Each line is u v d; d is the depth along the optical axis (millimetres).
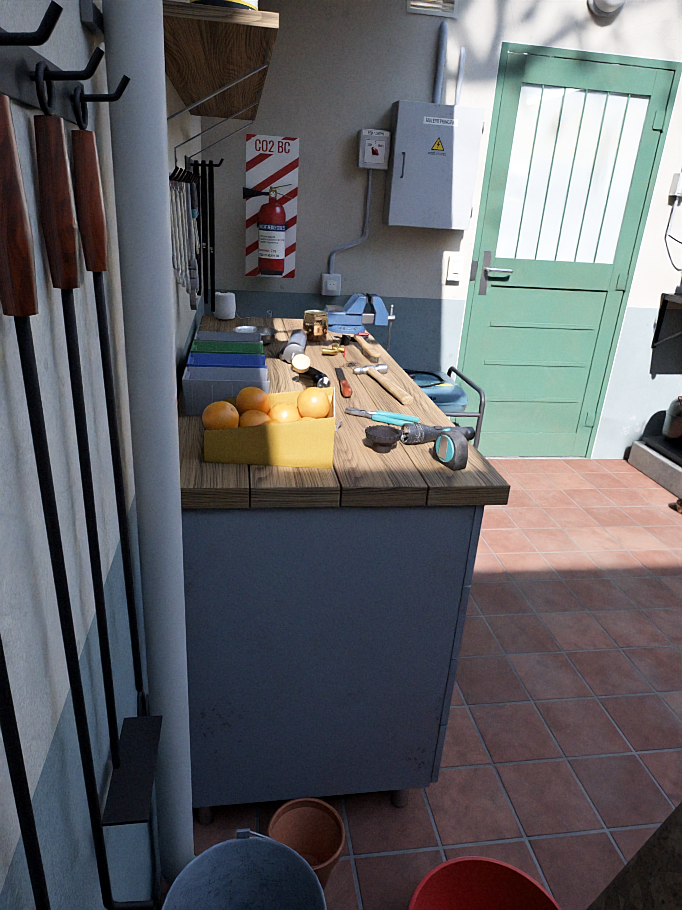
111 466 799
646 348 3525
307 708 1302
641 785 1612
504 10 2777
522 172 3076
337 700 1306
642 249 3298
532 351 3445
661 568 2622
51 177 488
